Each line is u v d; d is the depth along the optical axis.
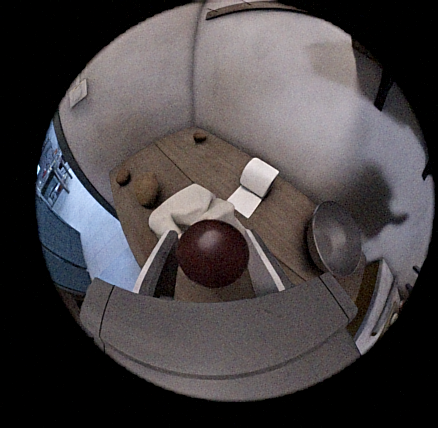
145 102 0.318
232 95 0.348
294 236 0.295
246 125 0.401
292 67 0.170
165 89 0.340
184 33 0.133
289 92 0.231
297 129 0.290
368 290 0.180
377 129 0.116
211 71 0.311
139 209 0.279
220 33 0.149
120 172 0.290
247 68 0.241
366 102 0.100
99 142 0.250
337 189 0.297
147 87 0.272
